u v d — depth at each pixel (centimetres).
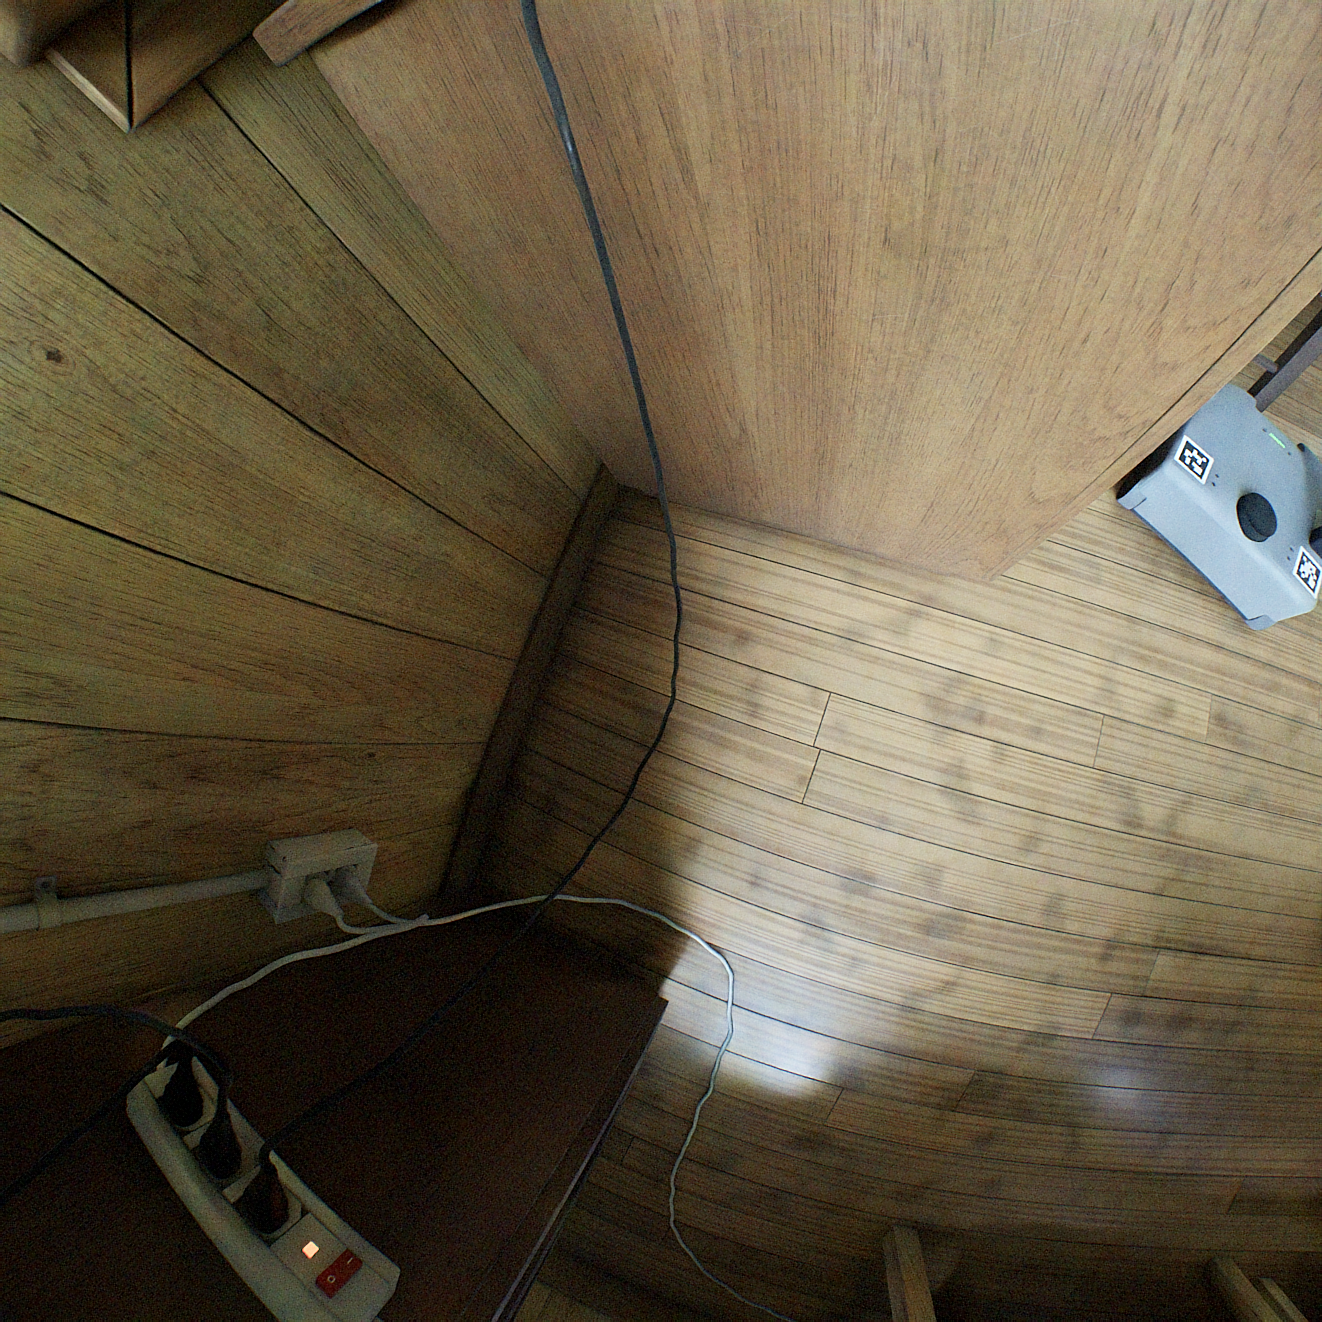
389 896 50.6
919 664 65.9
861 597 70.3
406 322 36.0
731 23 13.5
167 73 10.7
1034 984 48.4
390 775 48.6
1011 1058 45.2
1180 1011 40.2
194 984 23.8
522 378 53.1
